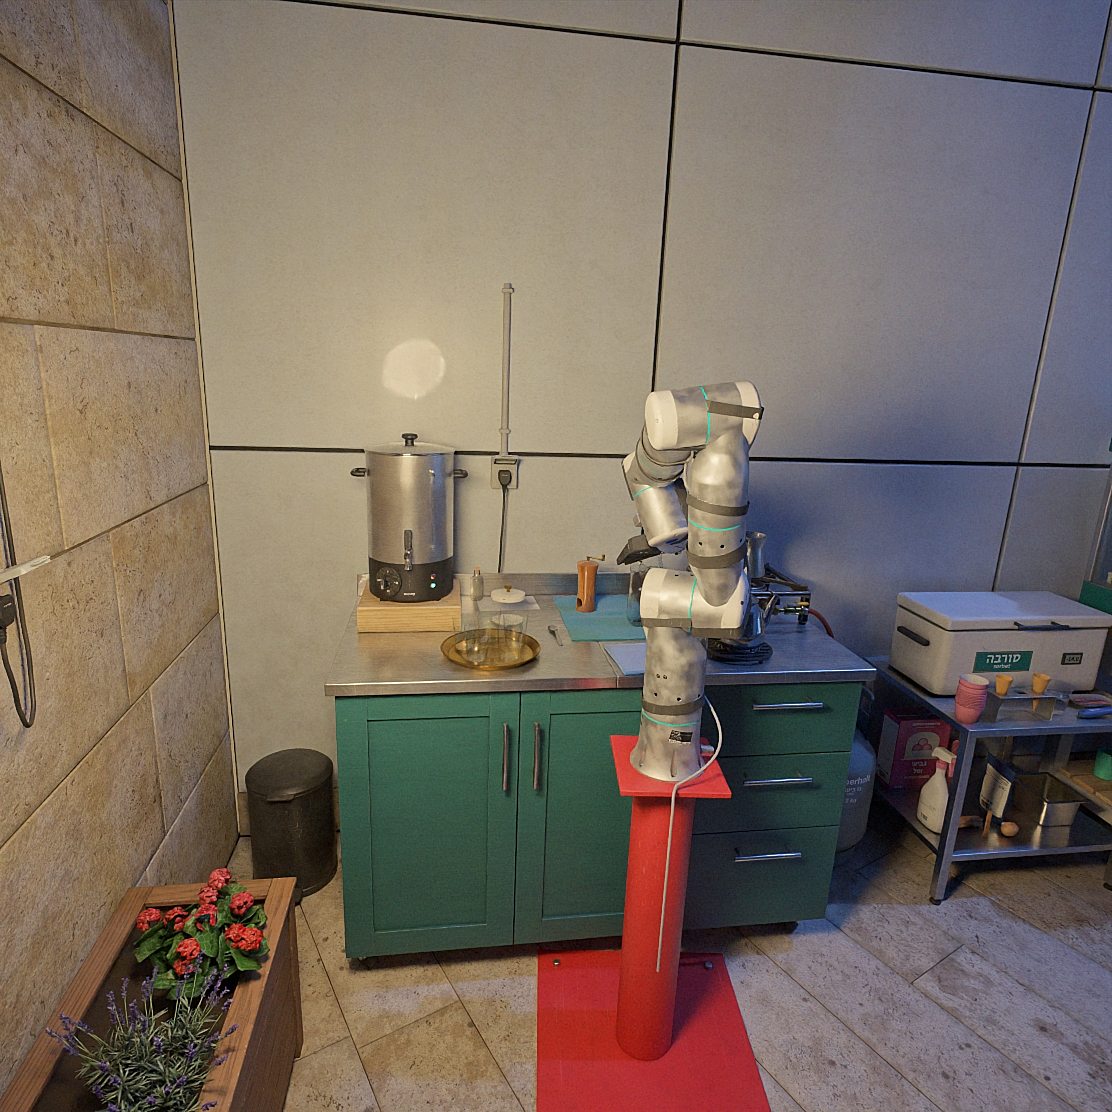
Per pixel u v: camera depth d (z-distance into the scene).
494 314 2.067
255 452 2.069
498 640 1.833
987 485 2.443
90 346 1.378
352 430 2.092
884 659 2.524
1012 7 2.059
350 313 2.011
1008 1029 1.771
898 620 2.402
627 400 2.188
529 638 1.818
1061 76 2.129
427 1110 1.524
